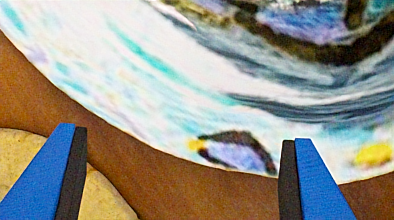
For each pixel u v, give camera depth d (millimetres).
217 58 254
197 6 259
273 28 252
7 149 310
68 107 305
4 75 314
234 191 286
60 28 255
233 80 250
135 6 261
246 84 248
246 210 286
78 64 253
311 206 163
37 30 256
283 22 251
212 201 291
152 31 258
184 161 291
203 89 247
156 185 299
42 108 310
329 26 246
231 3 257
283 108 239
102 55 252
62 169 169
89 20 255
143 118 247
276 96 243
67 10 255
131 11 260
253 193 283
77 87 252
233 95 246
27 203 160
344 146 226
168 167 295
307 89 243
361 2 242
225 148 238
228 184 286
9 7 257
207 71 252
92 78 252
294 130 233
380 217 267
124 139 299
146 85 248
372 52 239
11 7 257
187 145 242
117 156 302
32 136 310
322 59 245
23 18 256
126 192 305
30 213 157
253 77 249
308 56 247
